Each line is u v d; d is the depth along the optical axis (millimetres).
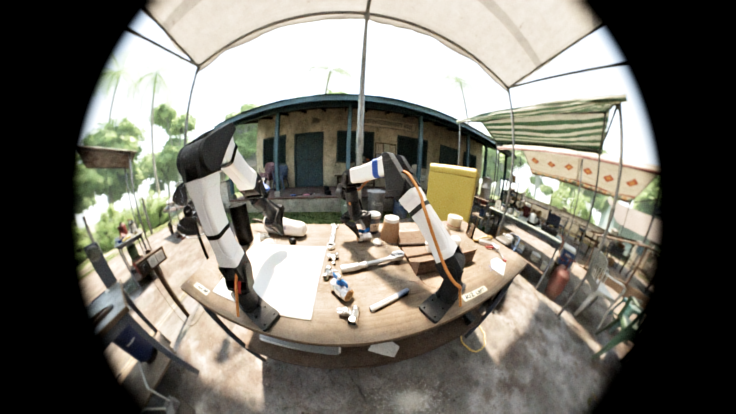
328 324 249
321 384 383
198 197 106
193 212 370
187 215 329
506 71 443
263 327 181
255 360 366
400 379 440
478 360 387
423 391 325
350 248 577
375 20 433
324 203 3435
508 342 369
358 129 721
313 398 276
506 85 612
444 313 253
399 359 440
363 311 294
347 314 270
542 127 704
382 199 3035
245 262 227
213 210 138
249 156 9457
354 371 507
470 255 446
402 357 449
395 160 342
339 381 426
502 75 543
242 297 189
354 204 561
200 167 92
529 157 3146
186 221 335
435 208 2072
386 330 242
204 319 361
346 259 503
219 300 187
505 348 341
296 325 227
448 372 402
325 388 362
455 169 1687
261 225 713
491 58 421
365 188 4802
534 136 1033
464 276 385
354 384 416
